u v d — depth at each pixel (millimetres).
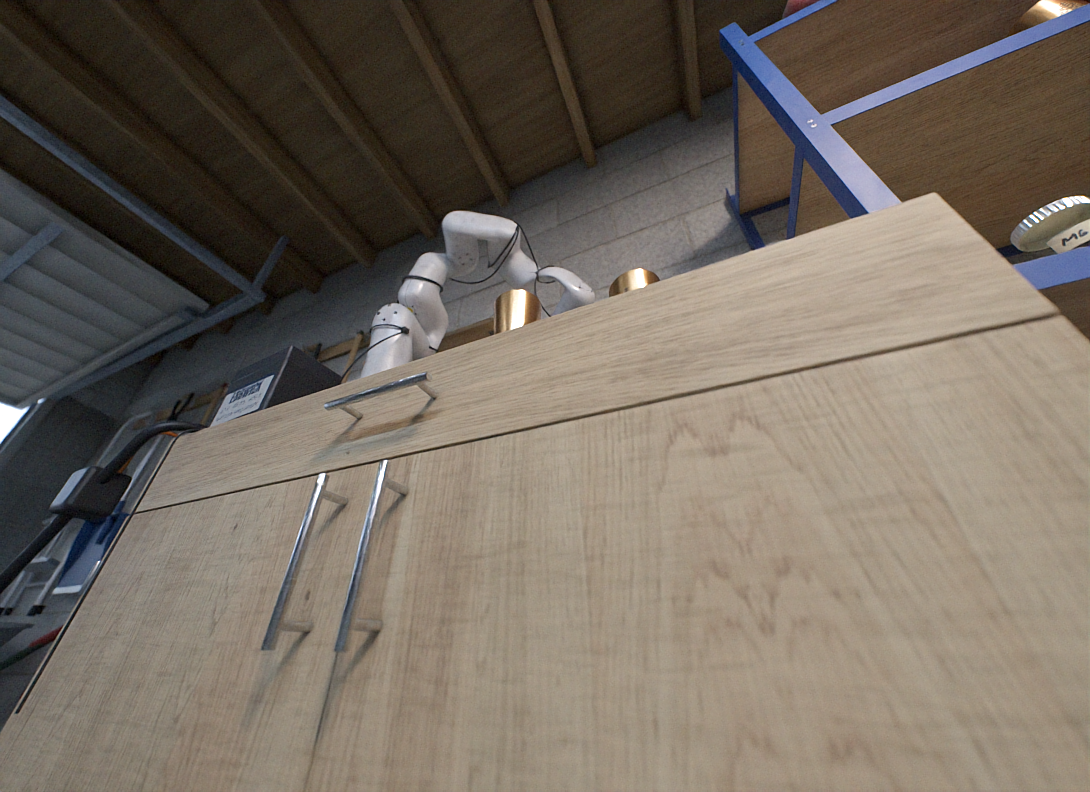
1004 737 184
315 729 333
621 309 427
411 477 435
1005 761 181
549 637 291
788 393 306
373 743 306
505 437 406
